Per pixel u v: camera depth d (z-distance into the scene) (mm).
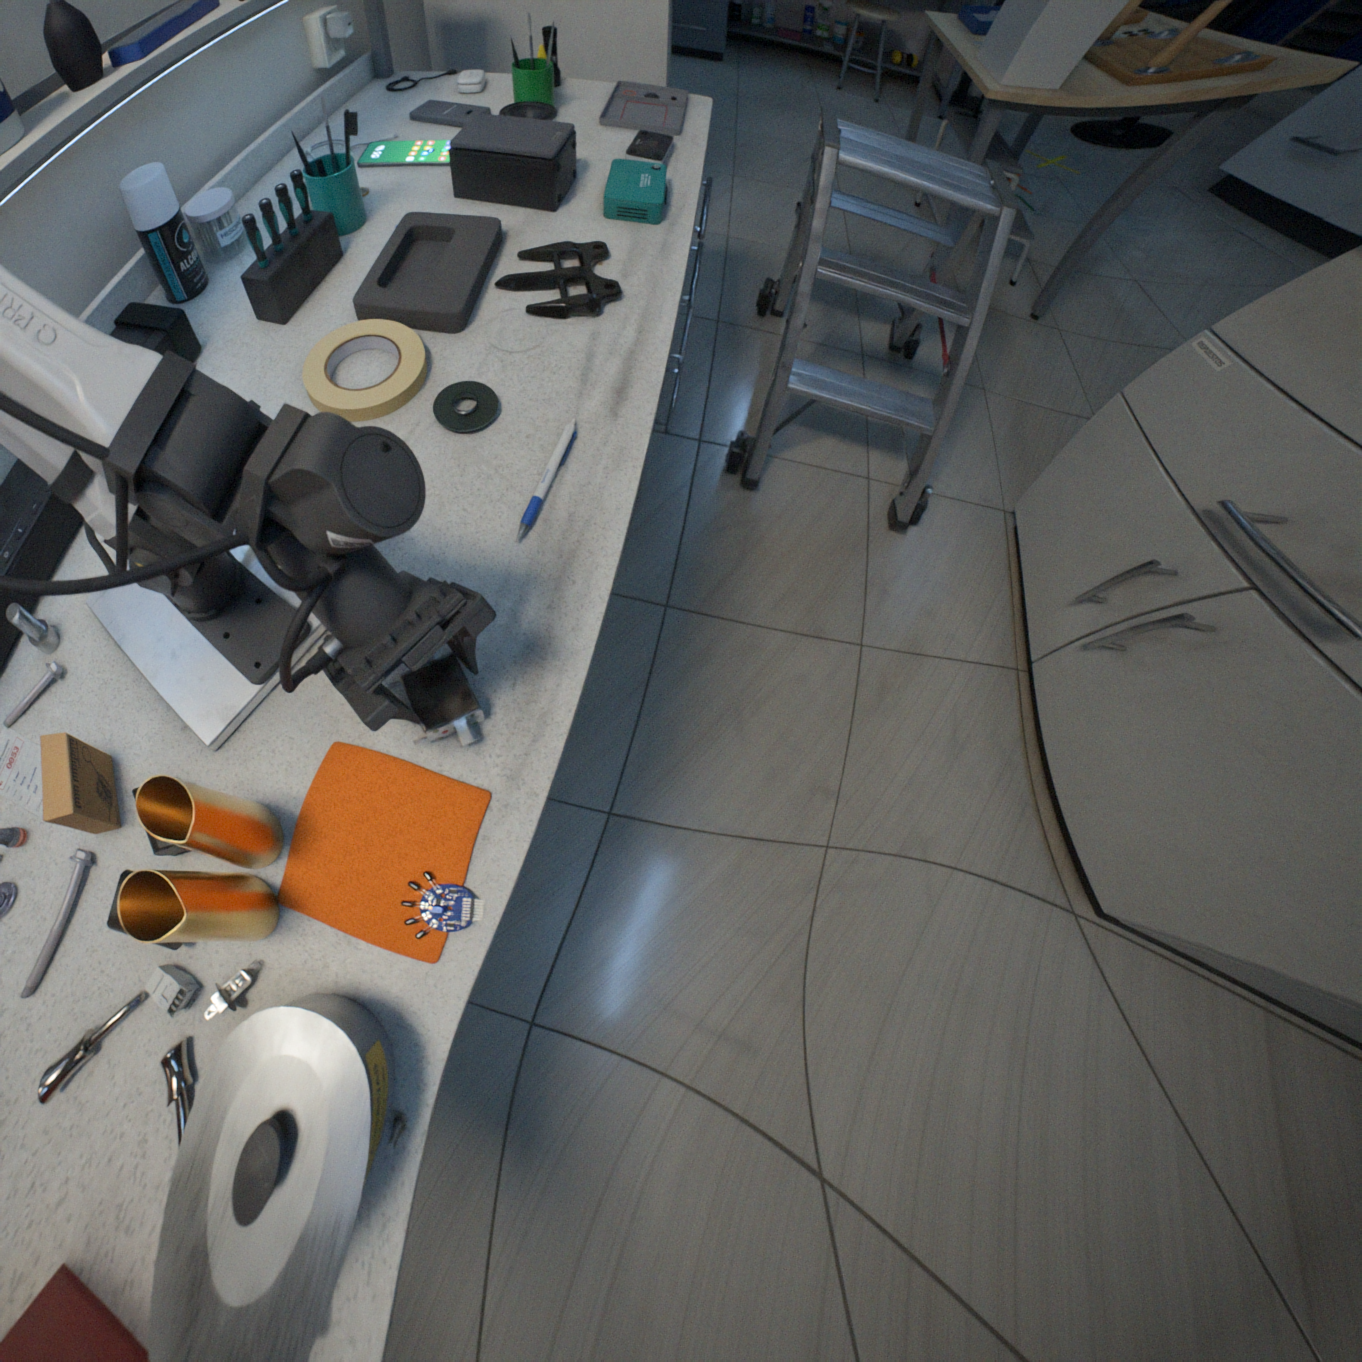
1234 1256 715
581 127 1033
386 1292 269
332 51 1089
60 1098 317
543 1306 686
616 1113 758
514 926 968
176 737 474
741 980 848
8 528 542
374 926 373
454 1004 335
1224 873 703
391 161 987
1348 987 636
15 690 495
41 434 366
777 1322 677
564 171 862
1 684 499
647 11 1273
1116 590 876
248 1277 232
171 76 788
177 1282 236
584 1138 746
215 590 502
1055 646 987
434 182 948
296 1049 269
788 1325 676
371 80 1251
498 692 490
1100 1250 708
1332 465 684
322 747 469
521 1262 700
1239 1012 811
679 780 1122
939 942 845
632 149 931
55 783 378
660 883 994
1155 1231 717
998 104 1375
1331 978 644
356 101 1187
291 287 763
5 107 427
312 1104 255
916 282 1149
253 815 393
